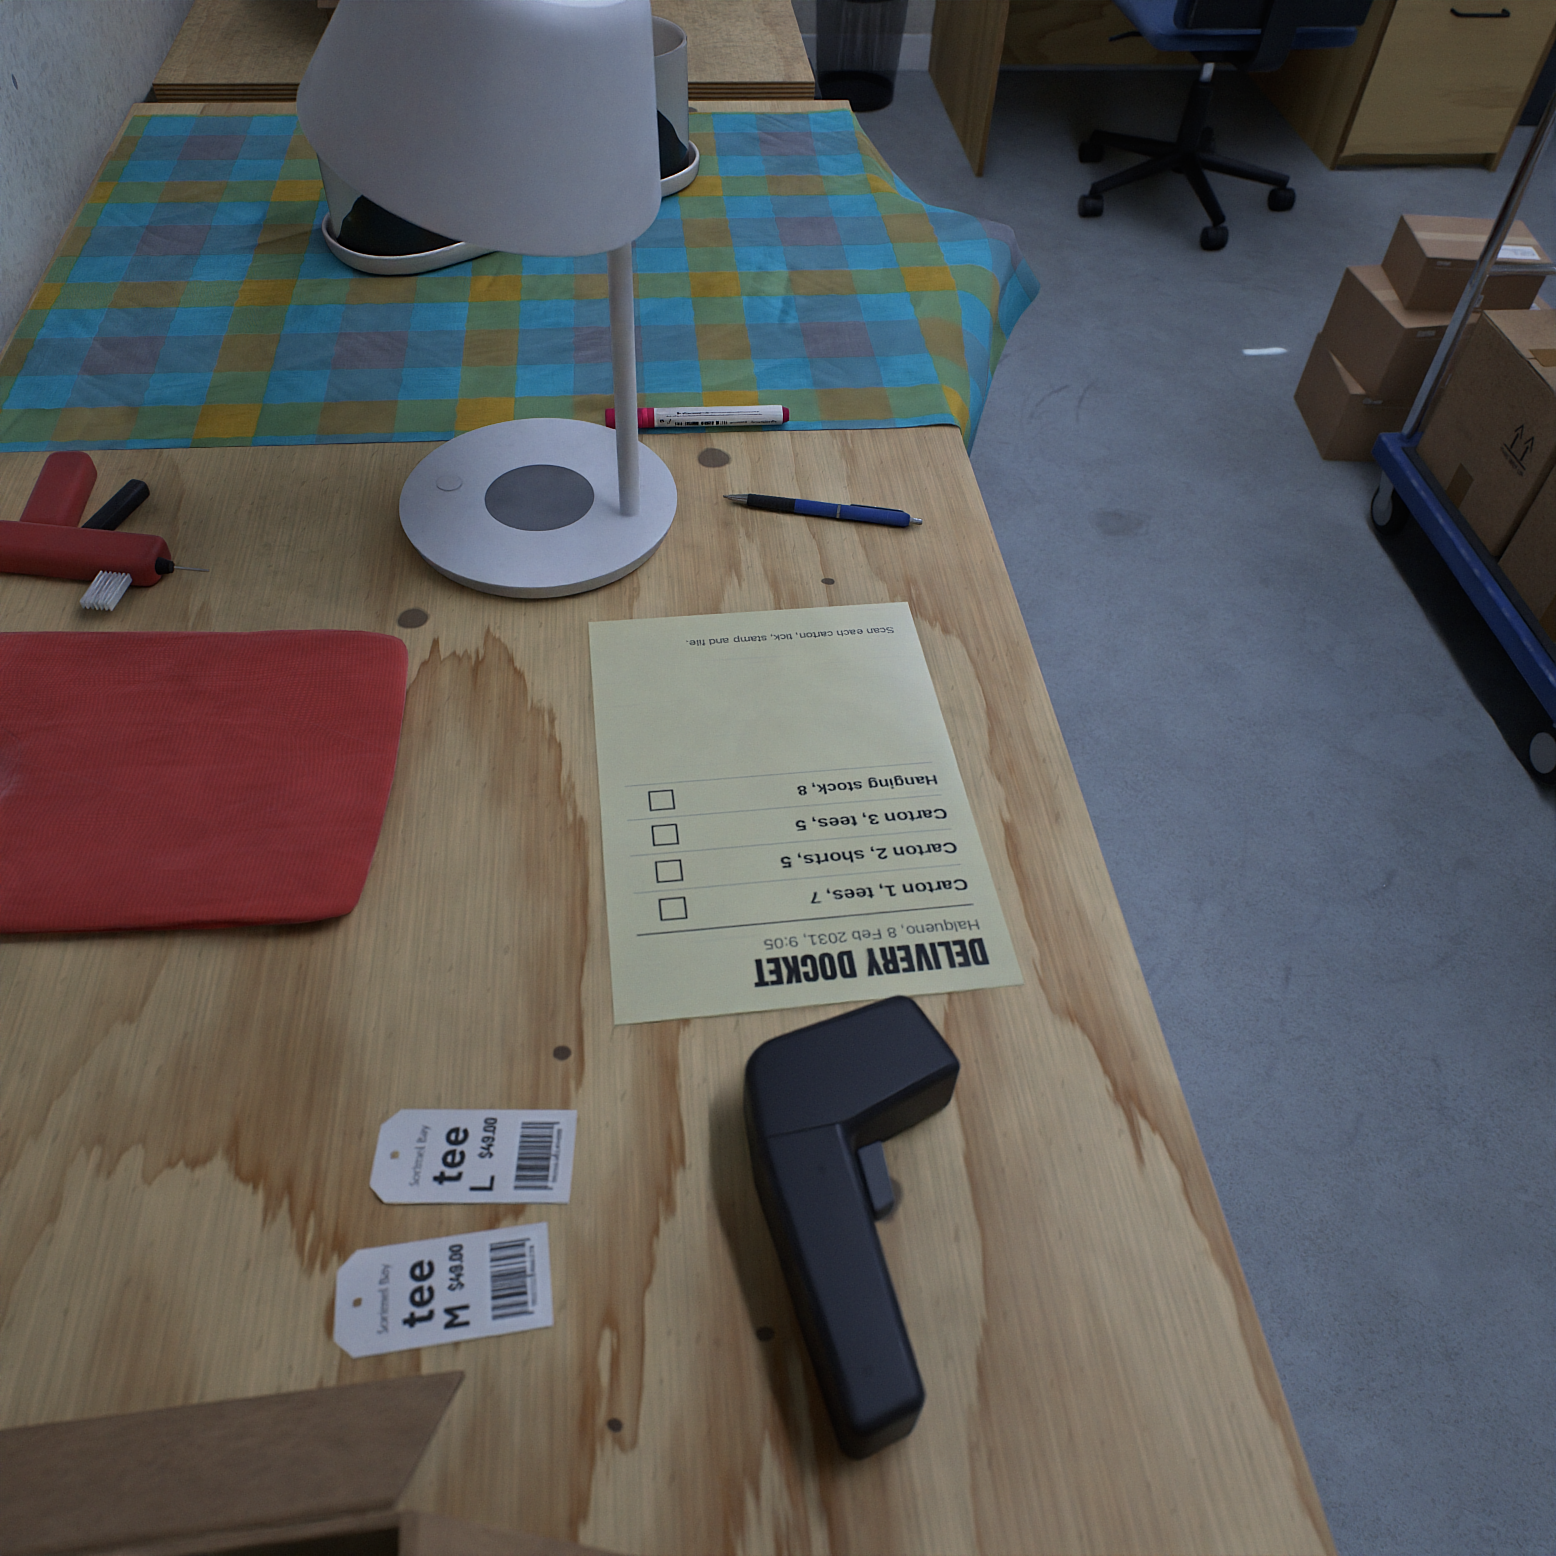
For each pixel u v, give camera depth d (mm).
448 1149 602
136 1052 630
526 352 1050
